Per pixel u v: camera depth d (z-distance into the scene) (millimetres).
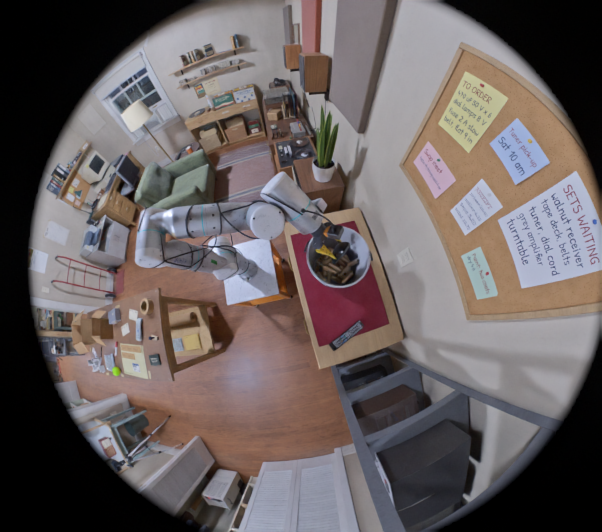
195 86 1274
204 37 642
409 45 204
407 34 176
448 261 463
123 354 664
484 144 211
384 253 920
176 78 999
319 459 1121
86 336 515
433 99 265
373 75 392
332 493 644
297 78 1389
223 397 1355
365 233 1001
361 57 364
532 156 118
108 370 594
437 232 466
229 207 454
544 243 145
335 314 867
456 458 186
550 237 130
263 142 2332
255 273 1106
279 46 1137
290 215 462
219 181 2090
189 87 1237
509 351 241
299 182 1109
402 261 742
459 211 355
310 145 1317
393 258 833
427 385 653
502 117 137
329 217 1024
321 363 799
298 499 597
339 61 494
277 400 1390
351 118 676
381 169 692
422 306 657
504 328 266
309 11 356
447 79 191
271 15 644
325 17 354
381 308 880
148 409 1141
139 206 2008
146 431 996
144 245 325
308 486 756
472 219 321
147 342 723
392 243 806
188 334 1314
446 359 515
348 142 907
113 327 711
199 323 1353
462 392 359
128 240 1813
